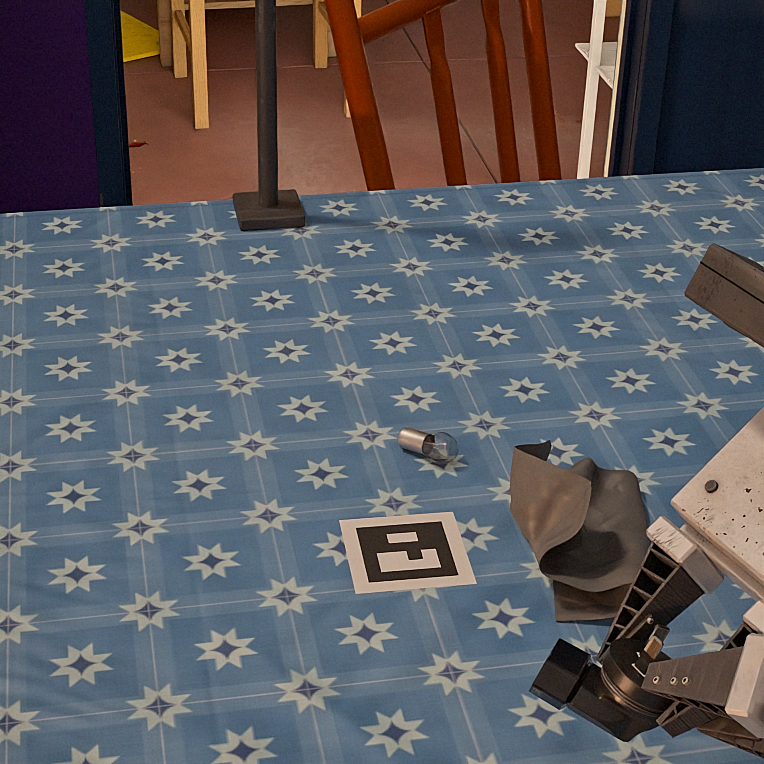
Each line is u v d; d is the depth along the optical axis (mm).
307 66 4142
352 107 1805
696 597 697
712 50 2543
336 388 1161
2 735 843
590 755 840
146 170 3524
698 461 1088
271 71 1336
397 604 947
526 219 1422
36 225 1388
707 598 958
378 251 1359
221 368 1182
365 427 1116
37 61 2407
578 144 3714
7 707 862
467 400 1150
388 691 880
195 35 3617
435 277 1319
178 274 1313
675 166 2654
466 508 1034
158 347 1207
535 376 1182
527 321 1256
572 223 1417
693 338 1238
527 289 1304
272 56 1329
